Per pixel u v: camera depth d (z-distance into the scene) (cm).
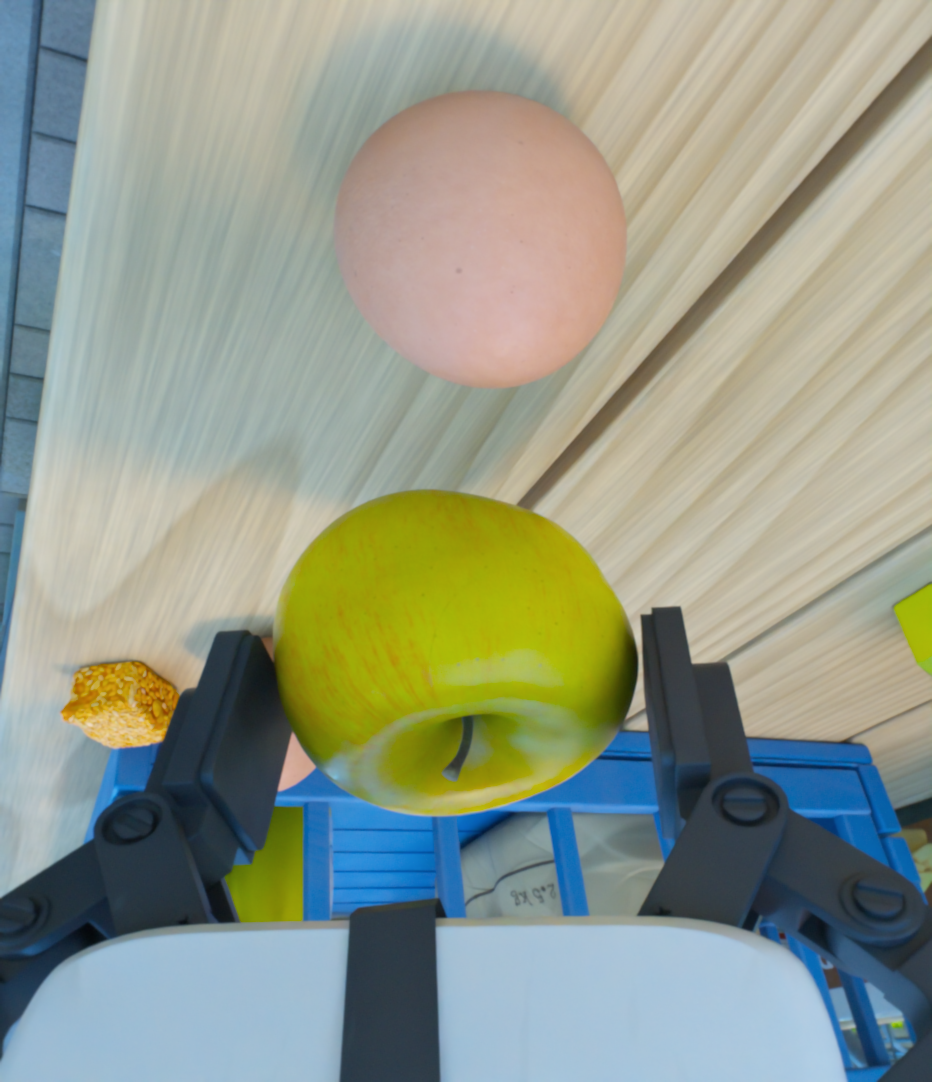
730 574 29.9
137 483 23.3
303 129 15.4
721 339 20.5
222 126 15.2
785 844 14.0
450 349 12.8
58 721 35.9
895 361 21.6
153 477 23.1
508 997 11.5
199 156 15.6
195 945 12.7
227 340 19.3
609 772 40.0
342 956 12.2
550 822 38.3
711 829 13.8
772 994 11.3
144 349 19.4
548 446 23.3
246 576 27.6
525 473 24.3
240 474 23.3
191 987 12.1
